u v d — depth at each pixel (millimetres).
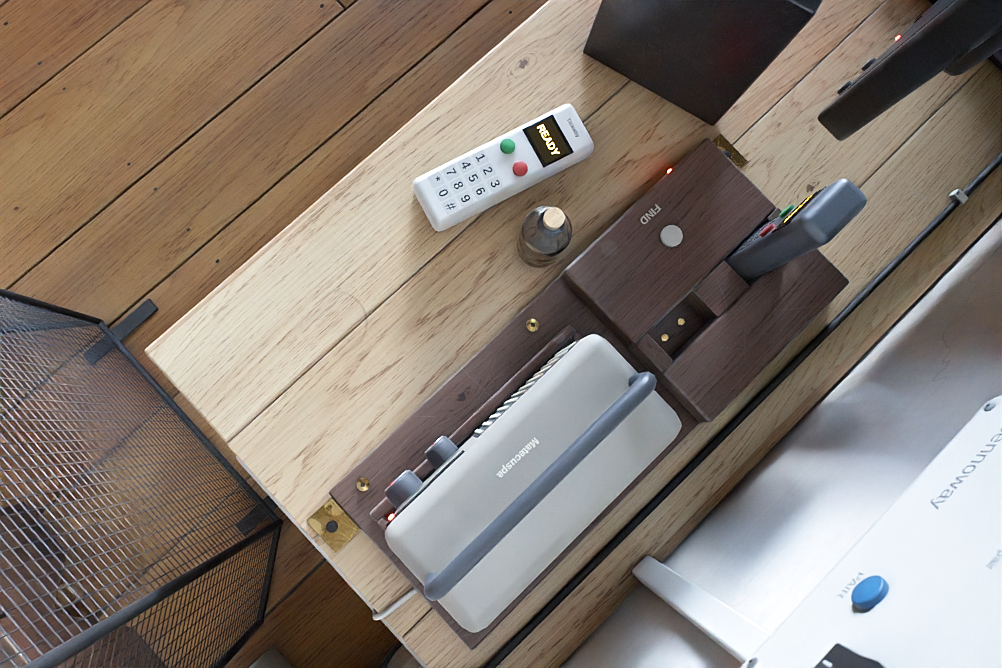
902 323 659
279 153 1188
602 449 500
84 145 1173
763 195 636
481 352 633
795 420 648
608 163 670
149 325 1142
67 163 1168
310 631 1096
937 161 687
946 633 261
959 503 315
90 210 1160
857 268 670
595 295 616
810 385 653
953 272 665
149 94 1189
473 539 458
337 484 613
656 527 630
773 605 444
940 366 534
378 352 636
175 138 1182
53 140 1171
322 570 1108
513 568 487
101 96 1185
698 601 482
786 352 656
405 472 558
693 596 493
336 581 1107
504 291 649
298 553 1109
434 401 625
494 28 1236
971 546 288
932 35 481
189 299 1150
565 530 492
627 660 533
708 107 654
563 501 494
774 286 626
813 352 657
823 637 312
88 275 1147
